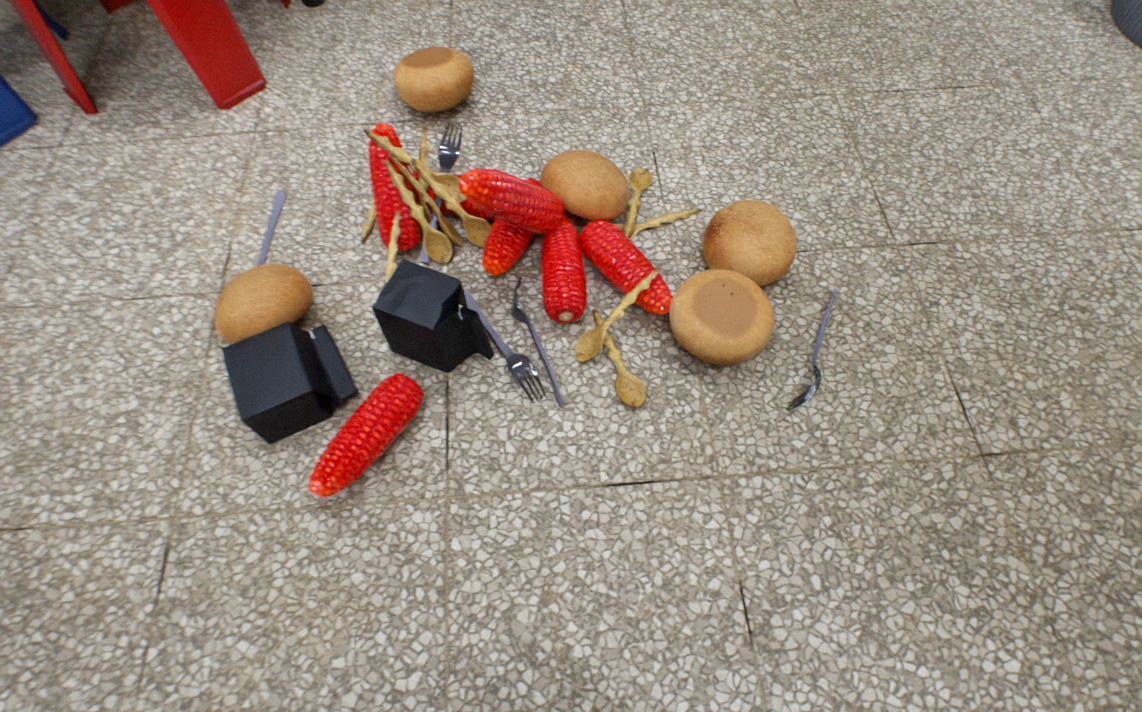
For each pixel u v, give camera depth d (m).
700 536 0.672
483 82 1.014
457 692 0.606
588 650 0.622
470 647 0.624
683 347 0.742
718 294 0.723
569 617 0.636
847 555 0.660
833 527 0.674
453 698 0.603
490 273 0.794
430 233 0.827
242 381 0.684
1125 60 1.020
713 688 0.604
